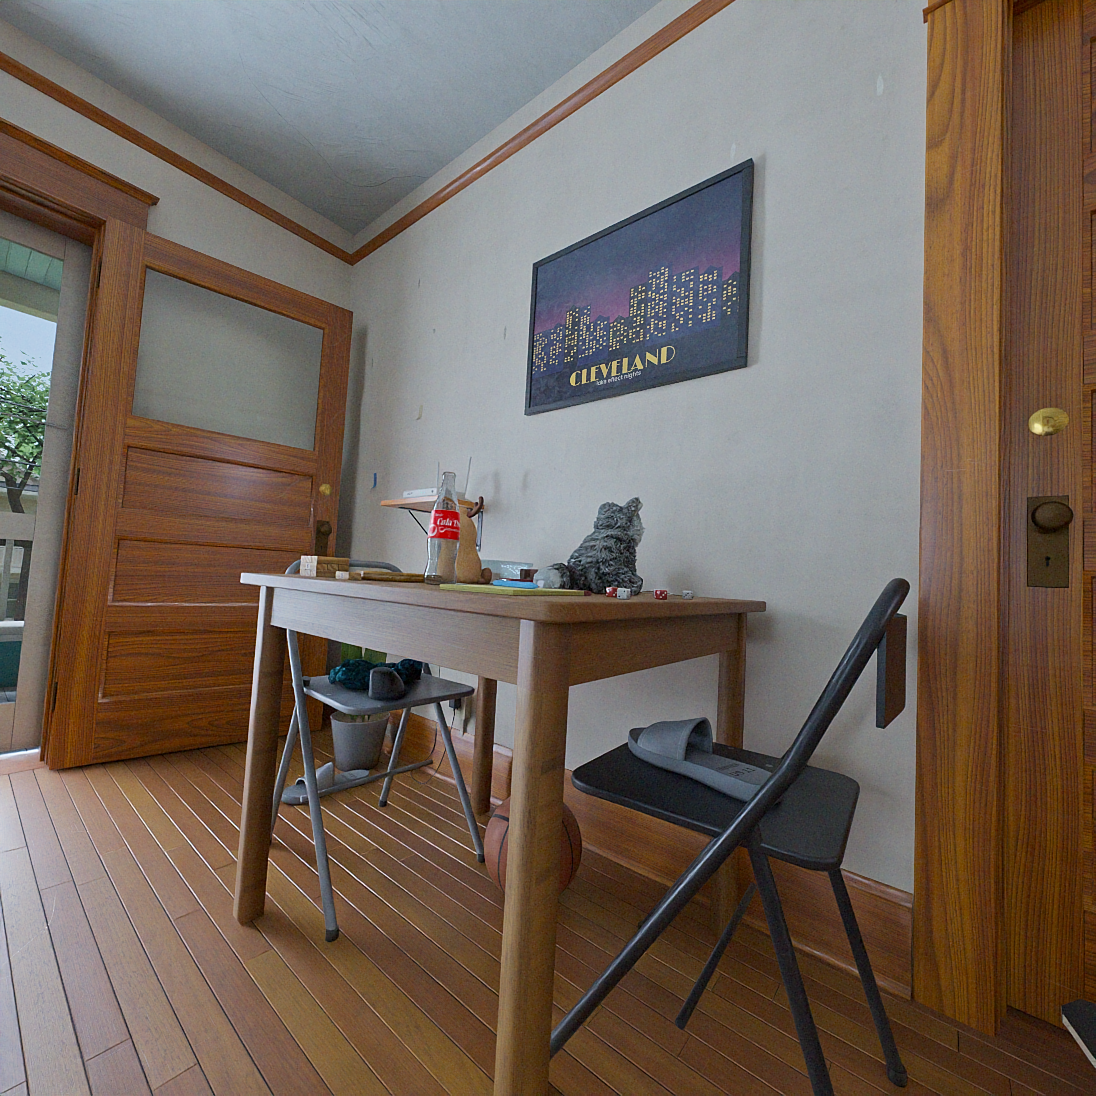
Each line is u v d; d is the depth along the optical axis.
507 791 1.631
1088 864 0.878
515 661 0.608
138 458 1.861
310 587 0.877
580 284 1.595
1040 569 0.940
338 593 0.813
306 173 2.233
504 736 1.680
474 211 1.998
